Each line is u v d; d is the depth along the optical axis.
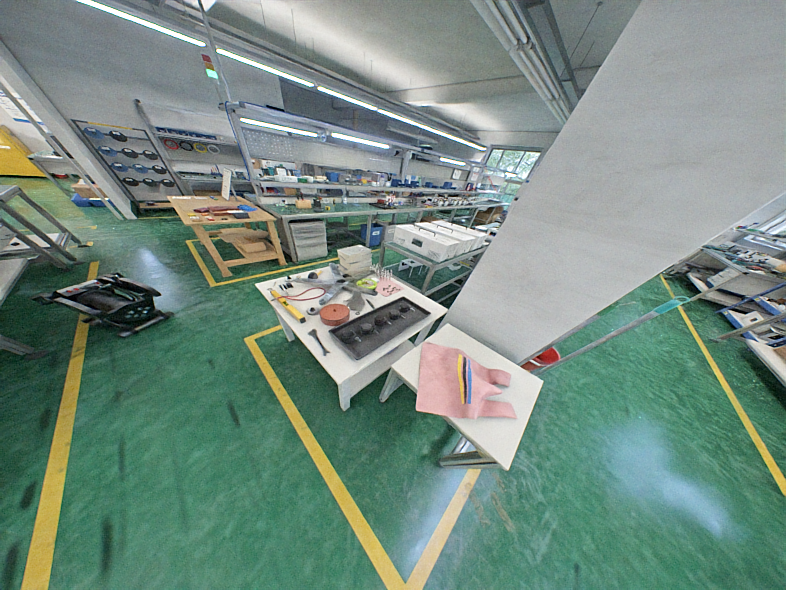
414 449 1.031
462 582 0.713
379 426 1.101
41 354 1.186
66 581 0.623
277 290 1.051
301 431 1.035
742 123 0.411
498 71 3.051
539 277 0.803
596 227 0.626
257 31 2.951
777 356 1.889
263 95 3.718
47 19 2.266
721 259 3.226
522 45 1.498
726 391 1.645
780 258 3.325
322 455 0.963
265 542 0.731
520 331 0.968
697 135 0.449
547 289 0.802
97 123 2.793
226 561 0.688
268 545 0.727
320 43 3.018
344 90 3.303
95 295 1.318
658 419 1.353
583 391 1.467
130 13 1.841
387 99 4.150
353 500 0.849
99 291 1.360
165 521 0.742
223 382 1.194
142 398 1.070
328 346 0.785
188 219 1.717
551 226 0.702
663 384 1.623
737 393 1.643
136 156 3.137
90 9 2.372
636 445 1.190
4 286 1.381
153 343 1.352
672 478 1.069
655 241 0.558
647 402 1.457
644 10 0.427
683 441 1.247
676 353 1.990
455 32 2.352
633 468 1.085
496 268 0.908
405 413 1.176
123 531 0.713
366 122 6.844
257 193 2.276
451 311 1.228
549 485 0.977
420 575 0.714
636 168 0.525
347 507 0.830
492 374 0.821
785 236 3.401
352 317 0.947
